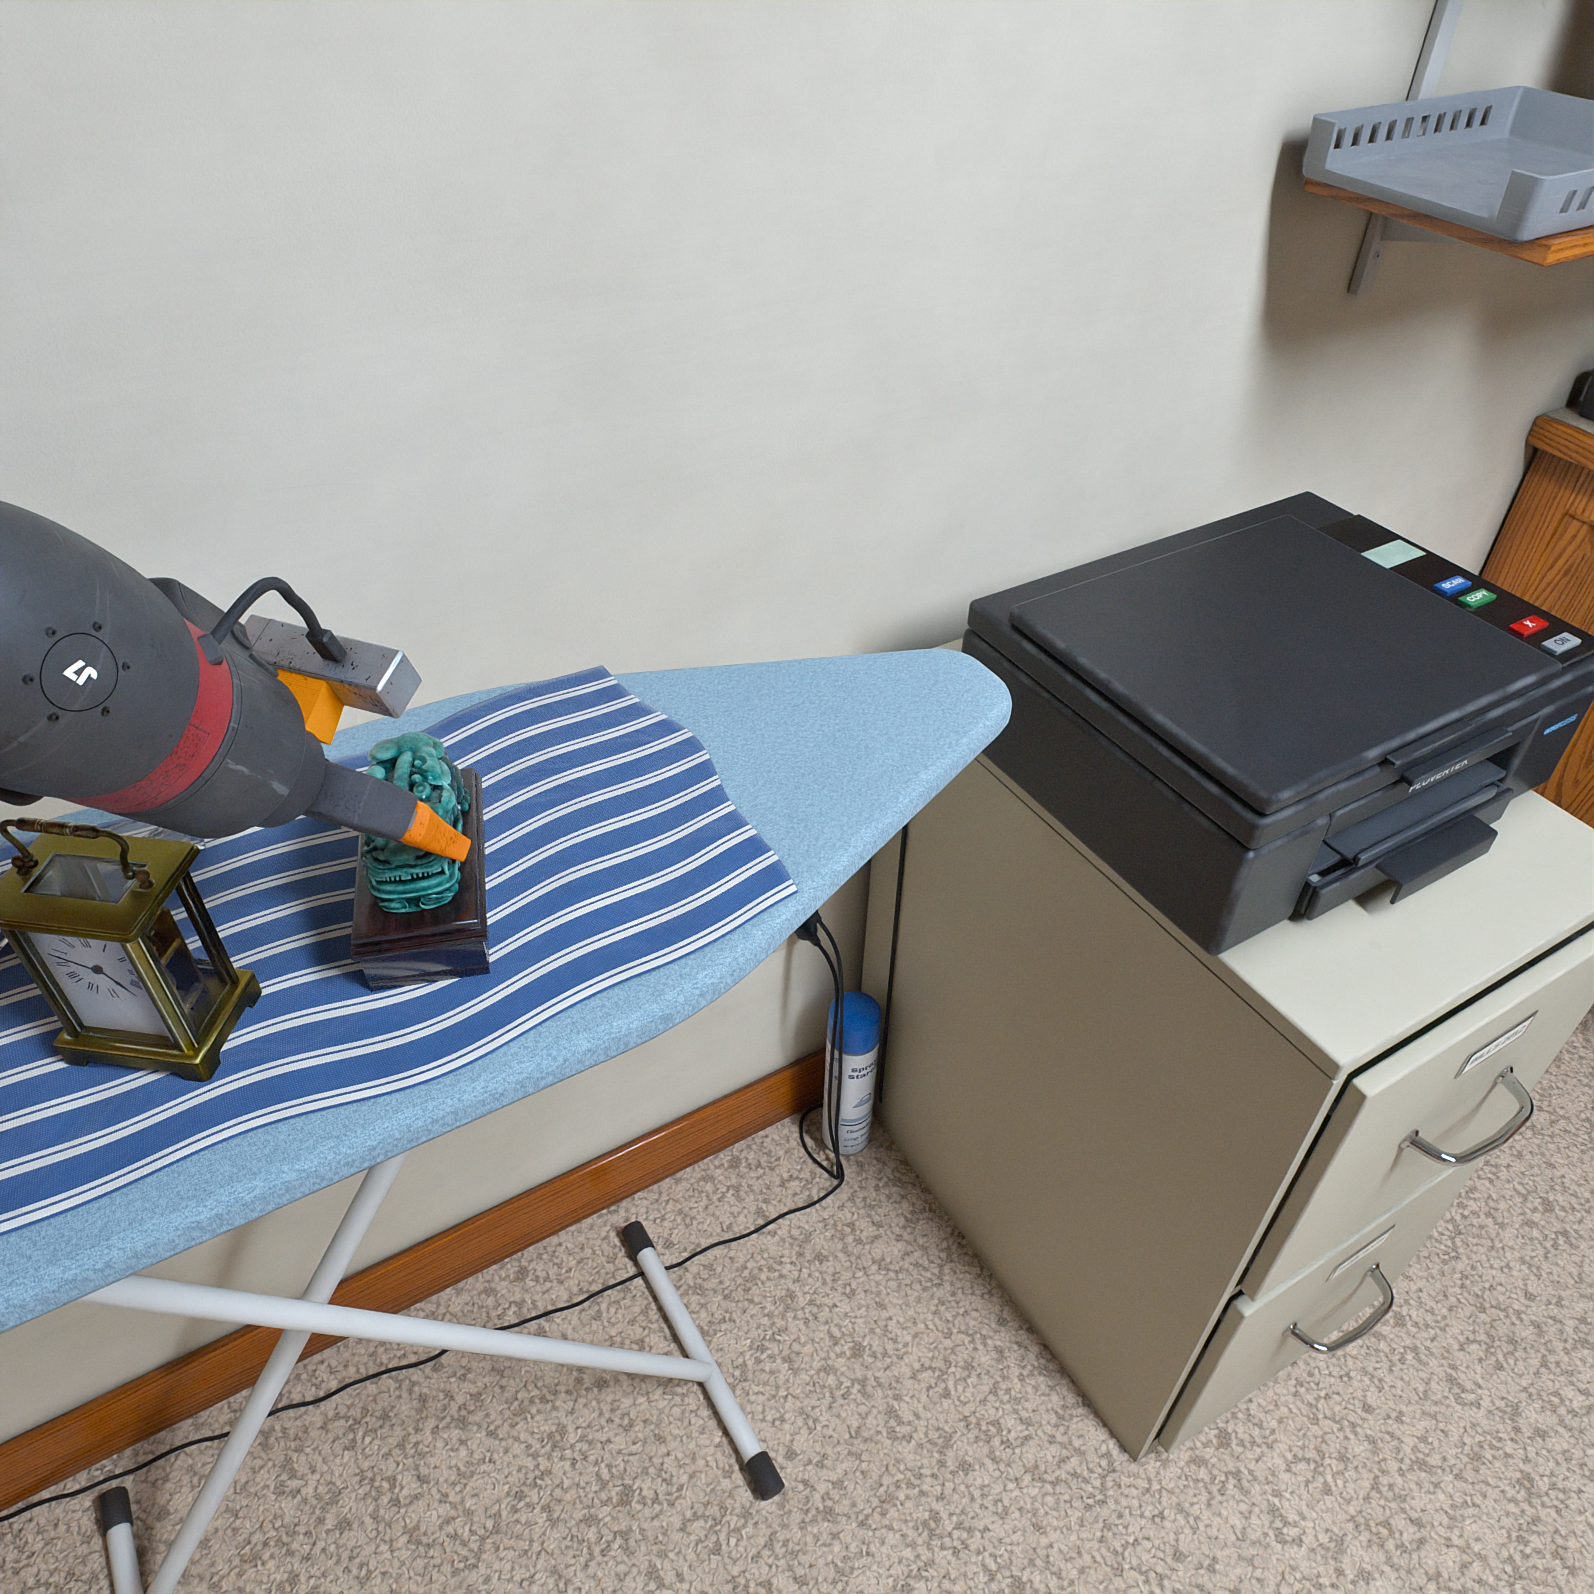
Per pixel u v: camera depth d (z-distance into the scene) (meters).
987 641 1.038
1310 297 1.268
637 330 0.897
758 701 0.917
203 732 0.465
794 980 1.506
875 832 0.816
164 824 0.498
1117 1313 1.264
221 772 0.484
